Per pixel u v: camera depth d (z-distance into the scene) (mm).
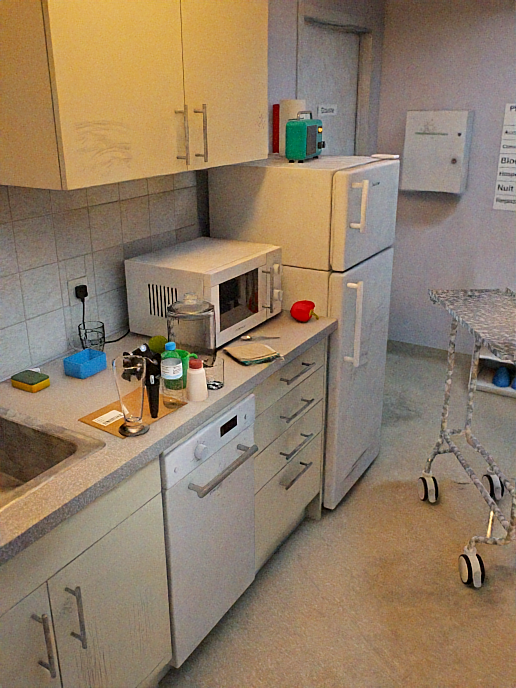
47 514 1304
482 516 2783
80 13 1530
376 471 3118
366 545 2607
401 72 3939
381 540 2636
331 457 2676
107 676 1642
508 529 2255
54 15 1469
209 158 2071
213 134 2067
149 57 1755
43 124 1564
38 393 1835
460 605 2300
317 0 3159
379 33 3872
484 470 3123
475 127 3819
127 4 1653
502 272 3990
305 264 2463
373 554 2556
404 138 4050
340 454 2710
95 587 1537
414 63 3885
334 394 2574
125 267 2189
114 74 1657
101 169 1676
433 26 3770
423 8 3769
